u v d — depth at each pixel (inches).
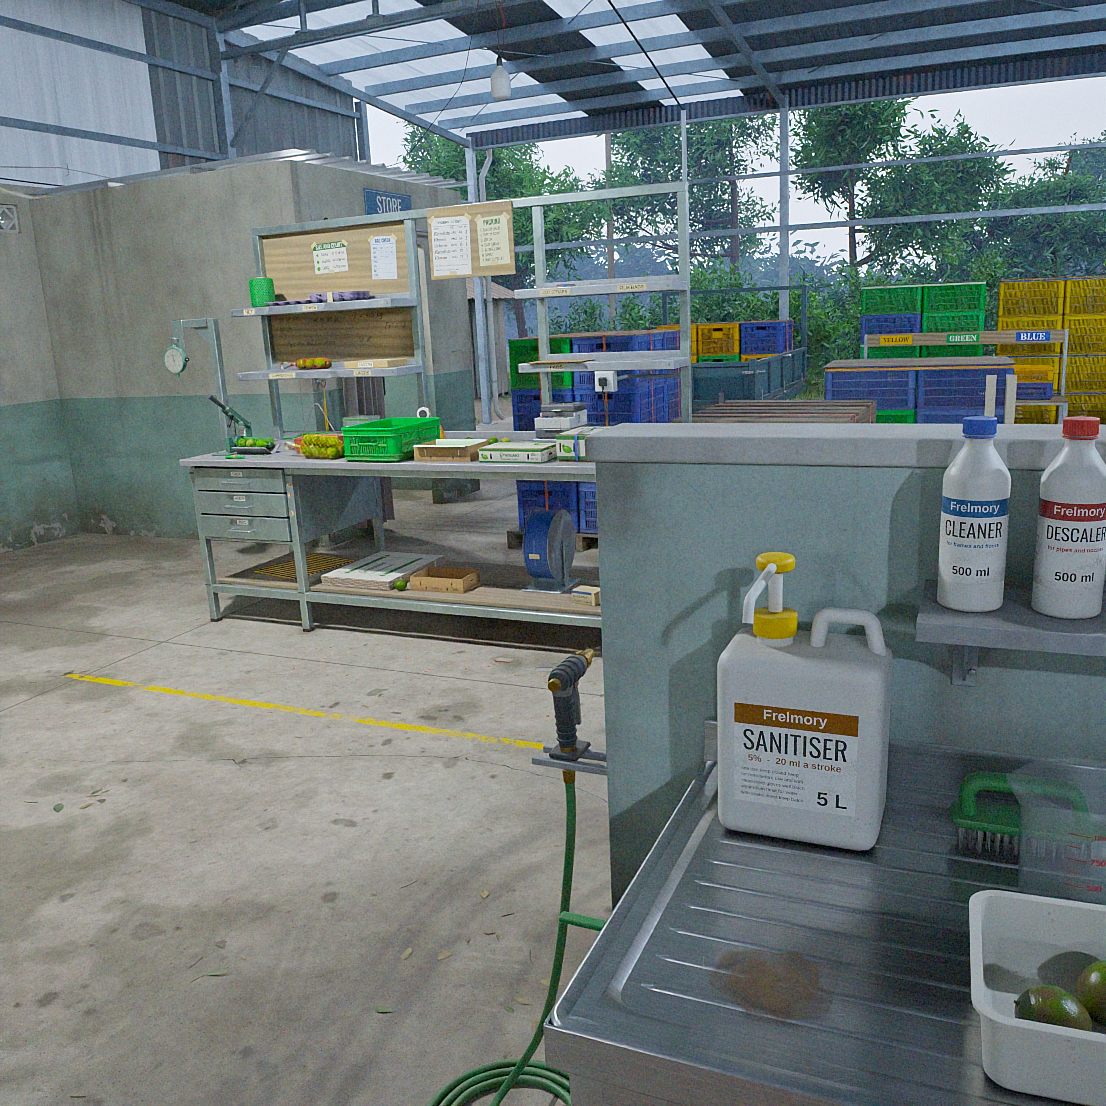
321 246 196.15
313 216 242.60
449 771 125.86
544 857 104.62
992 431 38.33
